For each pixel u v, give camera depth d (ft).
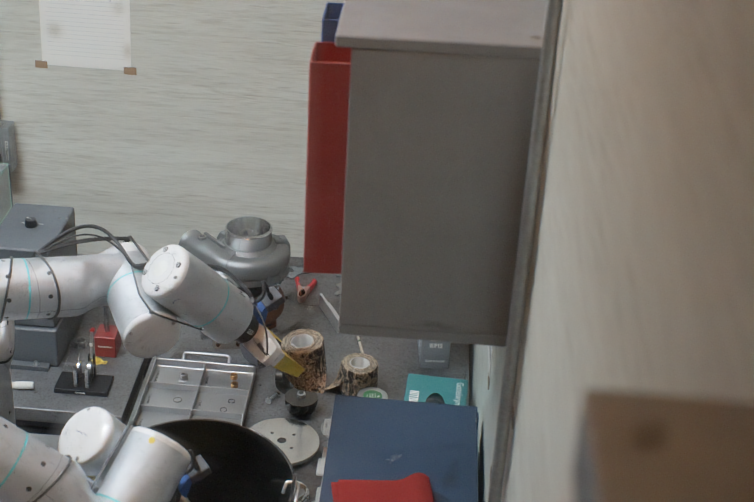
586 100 4.093
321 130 5.890
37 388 9.808
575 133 4.319
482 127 5.322
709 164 2.290
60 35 10.316
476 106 5.283
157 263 7.263
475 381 9.161
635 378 2.861
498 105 5.269
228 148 10.605
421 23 5.346
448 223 5.549
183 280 7.138
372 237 5.626
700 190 2.347
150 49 10.282
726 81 2.208
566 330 4.162
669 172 2.650
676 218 2.544
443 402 8.791
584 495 1.707
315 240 6.161
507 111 5.276
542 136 5.106
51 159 10.857
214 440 7.726
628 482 1.611
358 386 9.098
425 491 7.211
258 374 9.426
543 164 5.351
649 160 2.891
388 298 5.760
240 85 10.331
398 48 5.208
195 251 9.611
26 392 9.761
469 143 5.363
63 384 9.788
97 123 10.646
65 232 7.574
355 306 5.801
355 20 5.367
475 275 5.651
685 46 2.583
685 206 2.467
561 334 4.288
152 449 6.347
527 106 5.255
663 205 2.688
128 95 10.493
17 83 10.566
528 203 5.249
